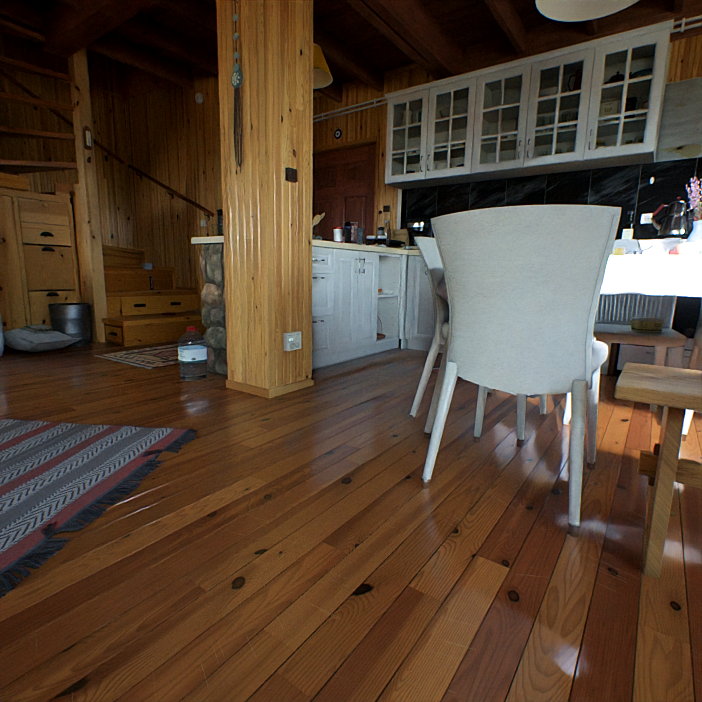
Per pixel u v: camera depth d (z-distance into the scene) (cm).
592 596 94.2
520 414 174.4
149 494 133.3
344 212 498.0
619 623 87.0
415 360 348.5
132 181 535.9
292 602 90.9
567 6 208.4
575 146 320.8
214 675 74.2
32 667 75.0
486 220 114.5
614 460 164.7
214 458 159.7
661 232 286.7
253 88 215.1
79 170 378.9
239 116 220.8
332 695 71.1
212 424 194.9
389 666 76.5
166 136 483.7
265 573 99.5
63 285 396.7
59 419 197.6
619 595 94.7
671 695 72.2
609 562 105.6
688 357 274.3
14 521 117.0
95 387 251.7
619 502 134.0
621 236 339.3
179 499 130.8
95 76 493.9
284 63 218.8
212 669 75.3
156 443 171.3
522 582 98.1
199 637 81.8
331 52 372.2
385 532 116.1
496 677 74.8
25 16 337.4
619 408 230.6
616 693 72.3
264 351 235.4
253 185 223.9
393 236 457.9
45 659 76.6
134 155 525.8
